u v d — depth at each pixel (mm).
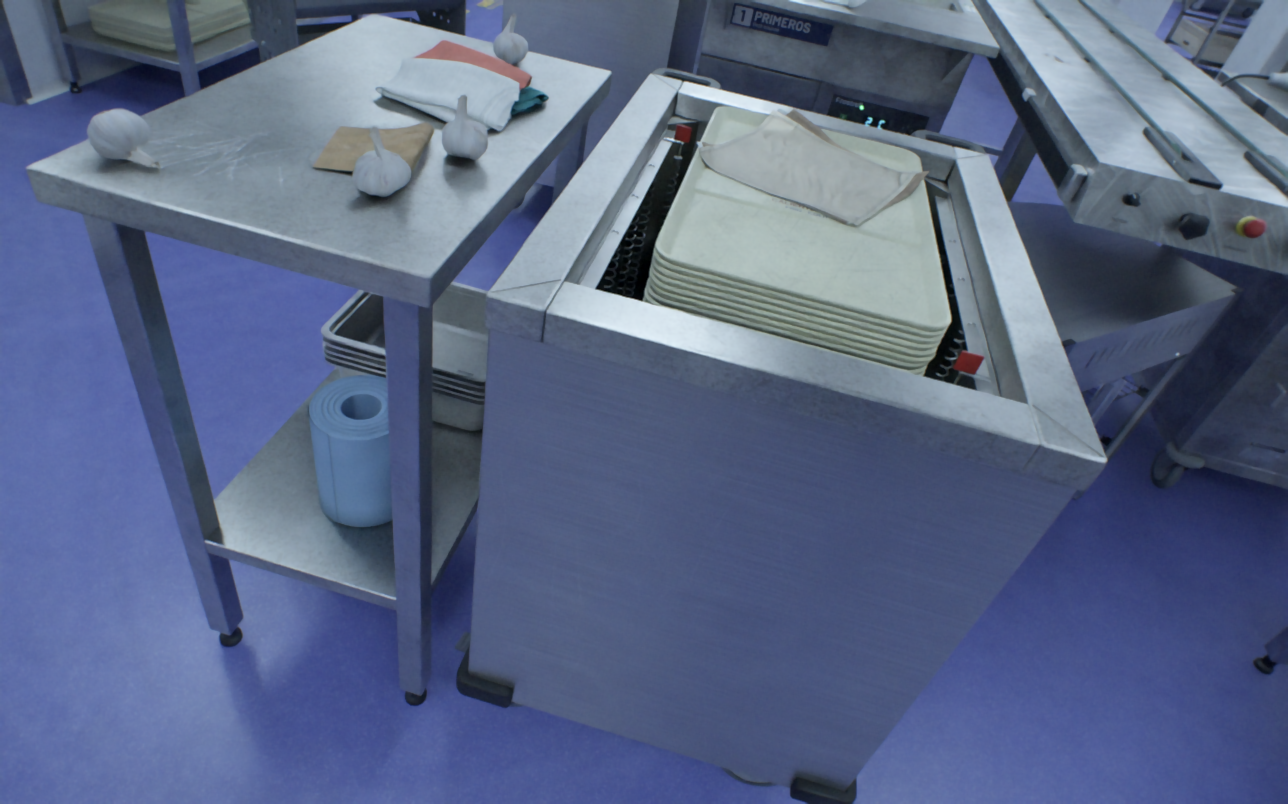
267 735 1260
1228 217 1372
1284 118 1909
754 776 1167
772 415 758
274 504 1249
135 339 938
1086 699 1568
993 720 1497
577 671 1107
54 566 1429
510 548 975
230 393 1845
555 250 829
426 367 886
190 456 1083
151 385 983
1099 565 1870
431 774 1254
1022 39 2106
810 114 1321
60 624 1347
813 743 1079
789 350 754
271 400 1849
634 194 1073
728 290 828
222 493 1249
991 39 2042
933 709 1494
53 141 2631
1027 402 757
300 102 1018
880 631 909
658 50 2271
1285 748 1555
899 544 820
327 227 790
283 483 1285
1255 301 1833
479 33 4316
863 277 892
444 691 1365
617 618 1010
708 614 963
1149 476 2175
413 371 865
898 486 774
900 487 775
